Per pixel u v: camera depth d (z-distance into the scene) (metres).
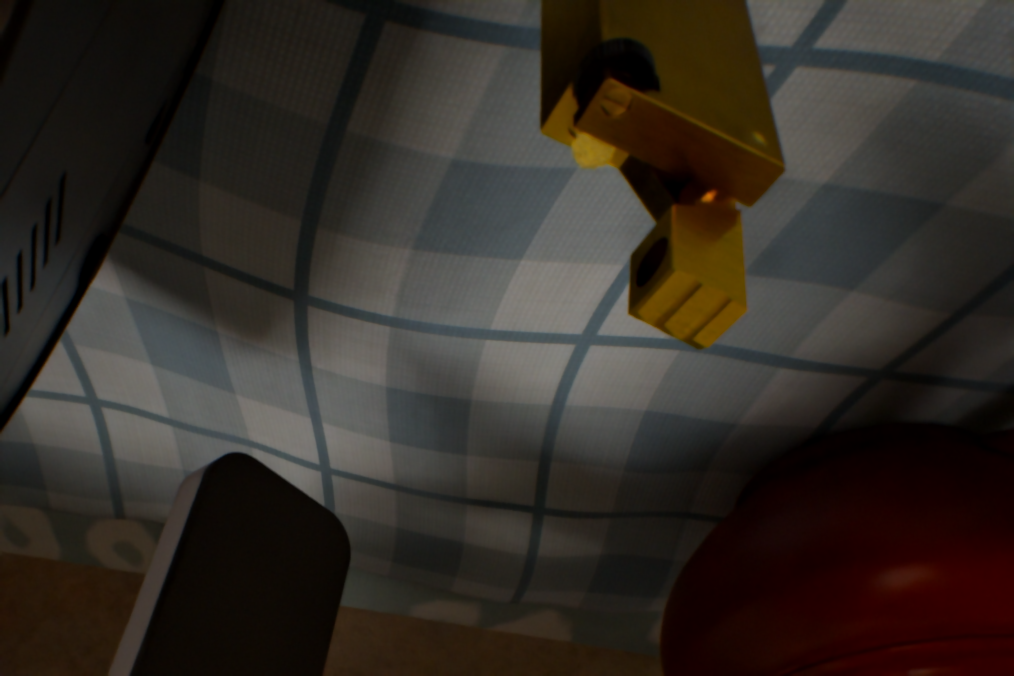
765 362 0.178
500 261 0.166
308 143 0.149
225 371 0.199
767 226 0.153
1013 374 0.176
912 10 0.121
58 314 0.126
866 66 0.128
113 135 0.098
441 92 0.138
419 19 0.129
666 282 0.084
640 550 0.245
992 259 0.152
